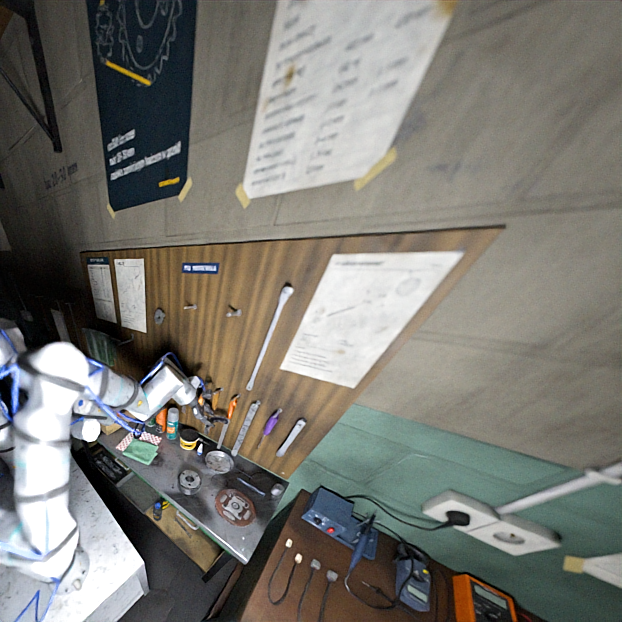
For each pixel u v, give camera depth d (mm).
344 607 591
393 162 384
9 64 833
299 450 792
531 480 459
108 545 776
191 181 612
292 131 442
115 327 1205
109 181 789
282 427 793
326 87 391
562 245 324
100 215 901
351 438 664
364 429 626
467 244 367
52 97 779
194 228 670
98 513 873
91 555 752
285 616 581
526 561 530
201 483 932
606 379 351
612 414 363
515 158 316
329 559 682
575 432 395
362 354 533
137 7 508
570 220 312
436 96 332
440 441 526
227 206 584
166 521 1445
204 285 725
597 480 392
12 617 631
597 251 310
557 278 338
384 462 634
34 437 358
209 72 483
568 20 259
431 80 329
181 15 467
